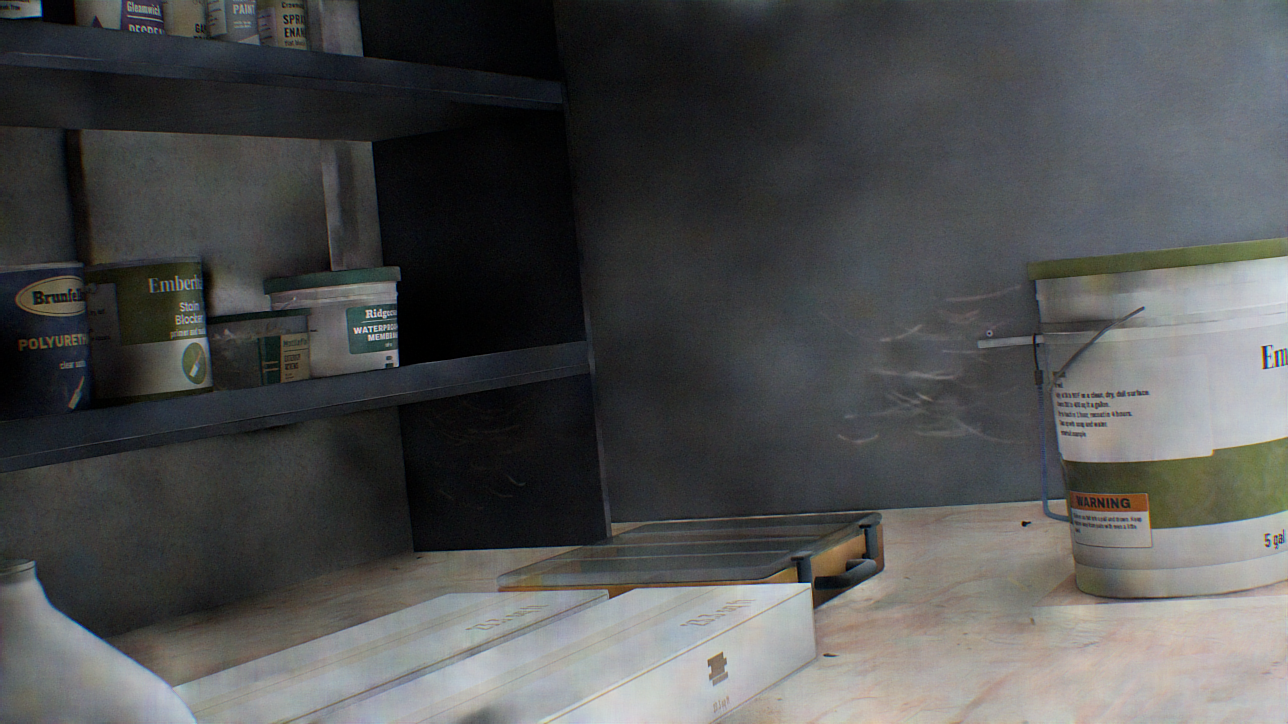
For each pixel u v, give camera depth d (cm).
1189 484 197.1
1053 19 289.1
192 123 254.7
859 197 304.2
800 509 311.8
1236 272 195.8
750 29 310.0
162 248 265.0
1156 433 197.6
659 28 316.6
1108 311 199.0
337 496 299.3
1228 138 279.2
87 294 218.6
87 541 245.9
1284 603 188.0
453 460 307.1
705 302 316.4
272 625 245.7
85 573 244.9
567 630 174.4
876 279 303.9
